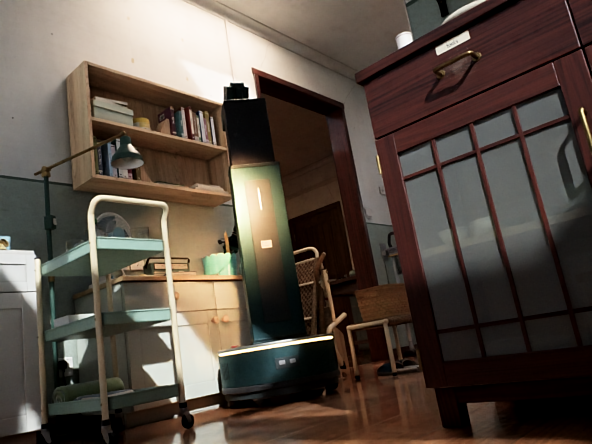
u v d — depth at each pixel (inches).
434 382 42.76
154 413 89.14
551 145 38.22
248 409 83.62
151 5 136.21
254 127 97.93
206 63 145.65
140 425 85.98
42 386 74.51
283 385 82.84
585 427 35.29
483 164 41.41
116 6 127.46
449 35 43.85
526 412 43.87
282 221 93.49
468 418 43.07
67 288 99.61
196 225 127.11
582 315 36.13
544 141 38.57
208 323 99.45
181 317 95.35
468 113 42.36
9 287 78.87
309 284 124.49
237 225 92.27
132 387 84.76
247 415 75.30
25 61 106.00
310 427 54.66
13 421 74.40
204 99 129.11
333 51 188.21
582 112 35.46
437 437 39.65
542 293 37.95
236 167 94.68
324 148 279.92
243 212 92.83
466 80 42.67
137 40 129.40
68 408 70.36
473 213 41.80
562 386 37.44
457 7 60.28
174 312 73.81
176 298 94.20
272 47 171.22
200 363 95.92
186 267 115.28
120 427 81.08
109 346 90.04
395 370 102.83
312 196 301.37
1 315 77.22
